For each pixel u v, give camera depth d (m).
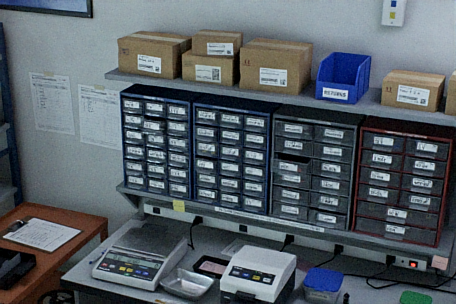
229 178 2.828
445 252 2.454
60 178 3.325
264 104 2.631
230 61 2.525
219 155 2.695
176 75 2.653
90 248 3.410
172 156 2.770
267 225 2.839
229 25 2.711
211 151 2.711
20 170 3.407
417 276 2.714
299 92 2.481
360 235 2.559
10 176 3.447
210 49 2.555
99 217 3.171
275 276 2.424
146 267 2.649
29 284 2.694
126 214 3.246
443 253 2.458
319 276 2.568
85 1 2.919
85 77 3.062
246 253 2.558
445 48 2.428
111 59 2.976
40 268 2.800
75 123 3.173
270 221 2.688
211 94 2.739
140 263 2.669
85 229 3.100
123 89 3.007
